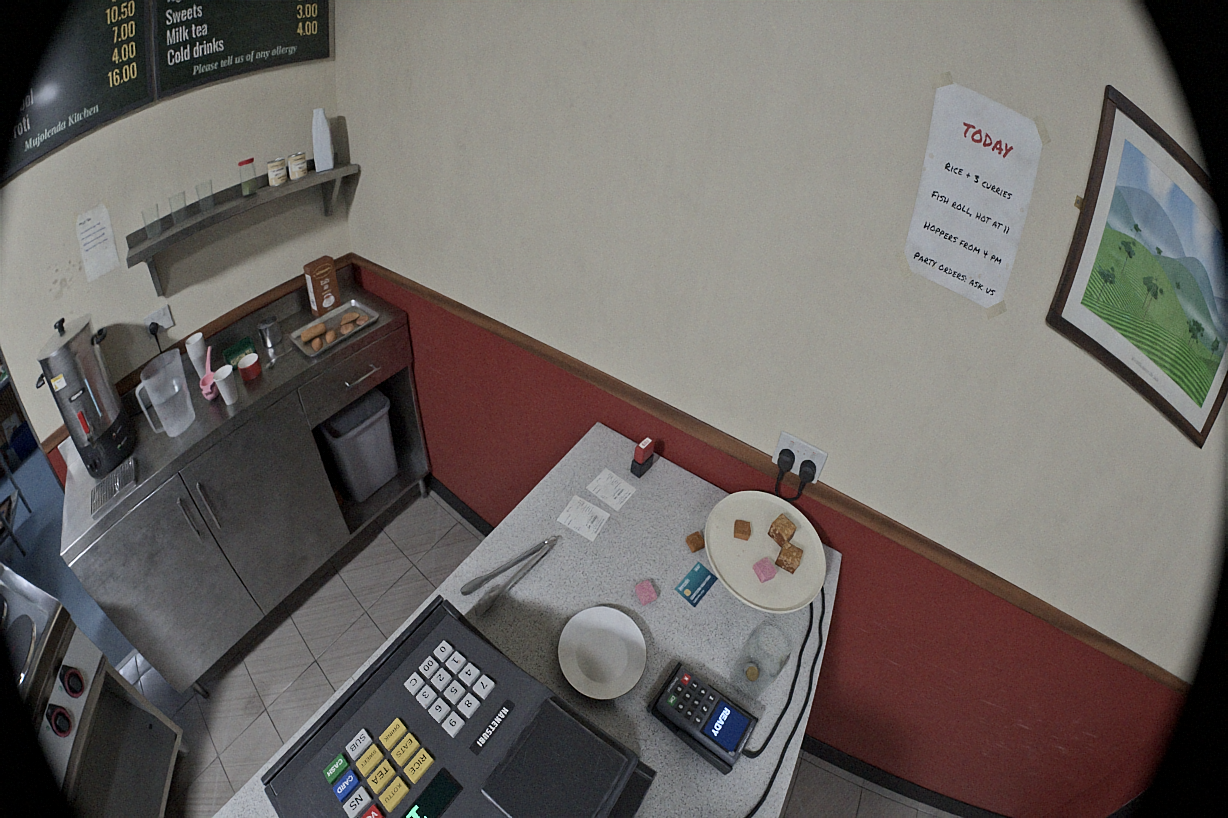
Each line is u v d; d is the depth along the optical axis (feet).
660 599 2.567
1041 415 1.680
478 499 5.984
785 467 2.824
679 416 3.323
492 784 1.183
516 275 3.764
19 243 1.165
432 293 4.606
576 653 2.233
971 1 1.149
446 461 6.126
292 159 3.871
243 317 4.278
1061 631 1.835
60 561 3.353
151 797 1.864
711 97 2.240
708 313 2.864
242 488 3.563
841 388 2.499
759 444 3.028
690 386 3.186
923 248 1.875
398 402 6.144
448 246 4.161
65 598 2.993
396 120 3.876
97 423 2.119
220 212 3.140
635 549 2.845
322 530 4.759
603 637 2.323
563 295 3.544
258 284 4.351
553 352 3.843
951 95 1.449
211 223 3.083
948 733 2.819
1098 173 0.997
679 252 2.804
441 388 5.353
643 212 2.830
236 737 3.227
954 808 3.024
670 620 2.460
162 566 2.690
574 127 2.836
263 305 4.491
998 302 1.686
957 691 2.631
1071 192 1.181
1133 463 1.242
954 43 1.318
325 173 4.165
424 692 1.519
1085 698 1.704
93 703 1.473
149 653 2.503
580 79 2.643
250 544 3.766
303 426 4.168
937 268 1.862
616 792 1.248
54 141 1.240
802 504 2.997
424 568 5.763
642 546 2.867
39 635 1.027
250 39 2.948
